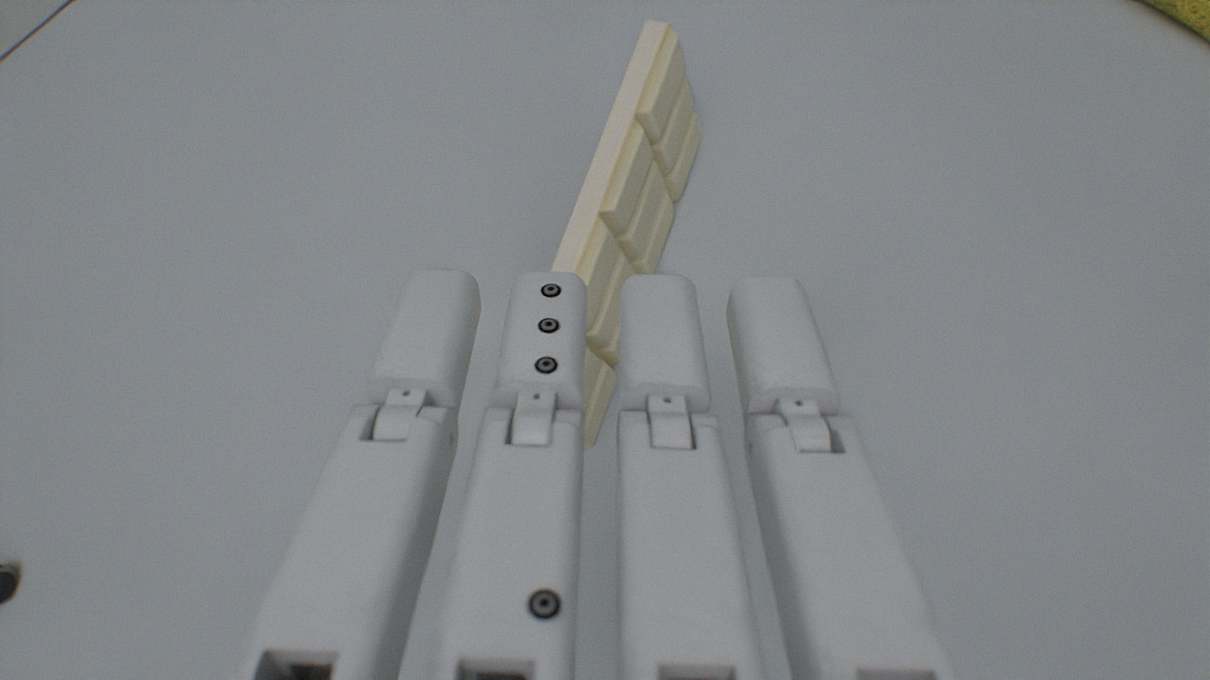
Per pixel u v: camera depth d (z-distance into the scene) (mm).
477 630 69
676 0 332
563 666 67
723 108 311
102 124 409
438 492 93
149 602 320
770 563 87
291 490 316
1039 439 248
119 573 328
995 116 281
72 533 341
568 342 108
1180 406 240
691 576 75
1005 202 271
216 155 379
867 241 281
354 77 369
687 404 104
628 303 116
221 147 380
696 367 104
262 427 329
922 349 266
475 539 79
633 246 262
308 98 373
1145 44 273
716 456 90
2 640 335
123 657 316
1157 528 232
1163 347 245
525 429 96
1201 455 234
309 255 347
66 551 339
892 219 281
